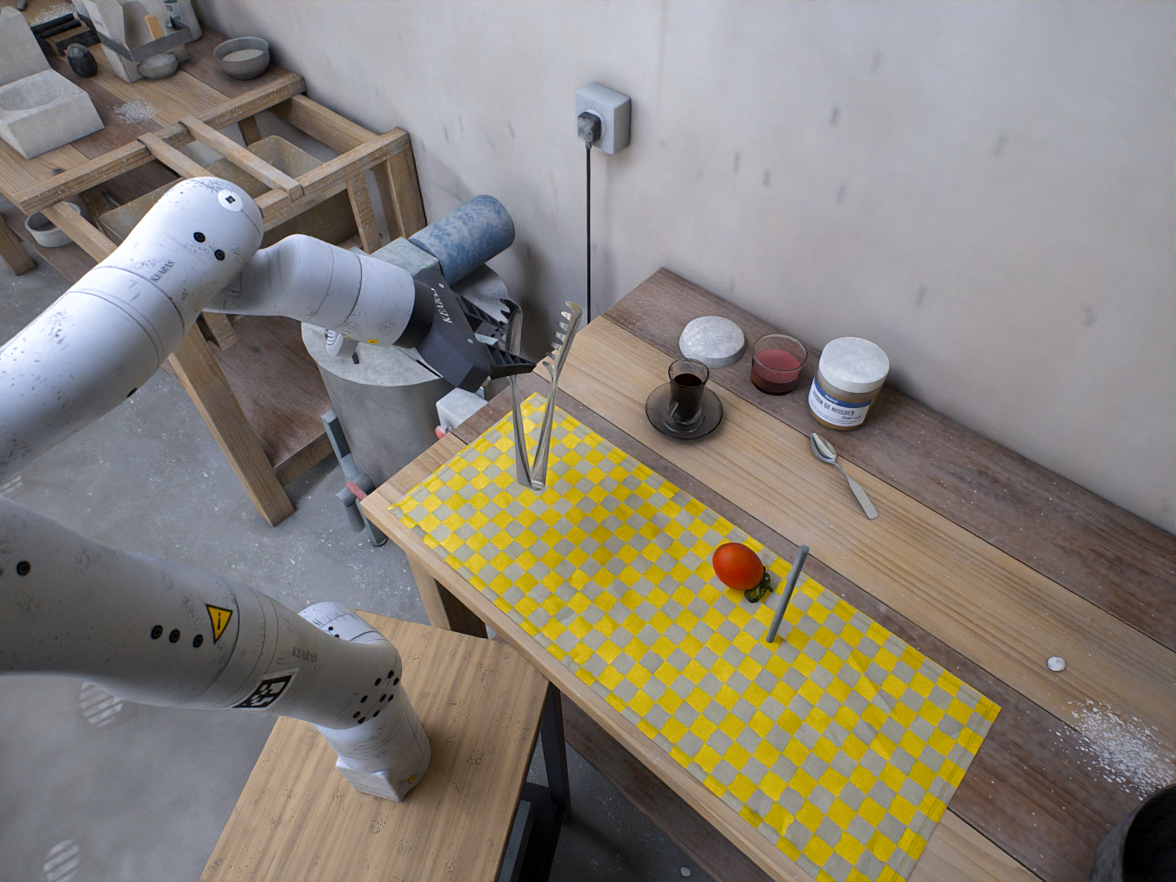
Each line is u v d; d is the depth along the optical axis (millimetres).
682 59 1158
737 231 1281
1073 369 1027
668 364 1285
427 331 719
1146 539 1060
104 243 1572
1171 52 767
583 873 1562
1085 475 1108
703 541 1067
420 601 1951
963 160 965
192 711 1781
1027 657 956
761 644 970
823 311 1257
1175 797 747
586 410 1223
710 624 989
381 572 2005
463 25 1438
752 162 1181
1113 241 903
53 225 2638
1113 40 793
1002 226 980
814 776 870
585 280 1644
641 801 1465
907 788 861
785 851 823
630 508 1103
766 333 1329
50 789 1677
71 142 1755
